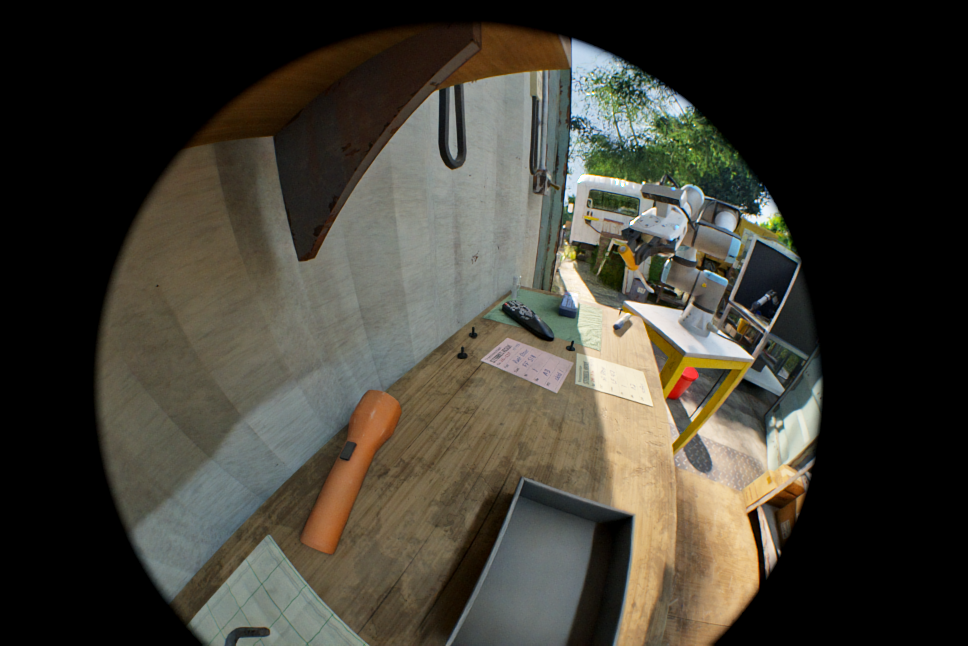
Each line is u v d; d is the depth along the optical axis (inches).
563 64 1.97
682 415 57.26
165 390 4.61
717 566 23.94
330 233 8.84
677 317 25.19
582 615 5.16
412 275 13.12
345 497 7.78
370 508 8.64
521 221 25.13
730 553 24.62
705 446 47.22
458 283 20.16
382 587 6.30
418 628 5.29
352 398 14.04
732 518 30.15
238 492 8.22
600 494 8.72
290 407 8.99
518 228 25.03
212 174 3.19
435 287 16.60
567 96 20.73
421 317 15.42
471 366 15.98
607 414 12.28
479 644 4.82
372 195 8.97
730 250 10.79
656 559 6.11
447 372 15.51
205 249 4.14
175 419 5.21
